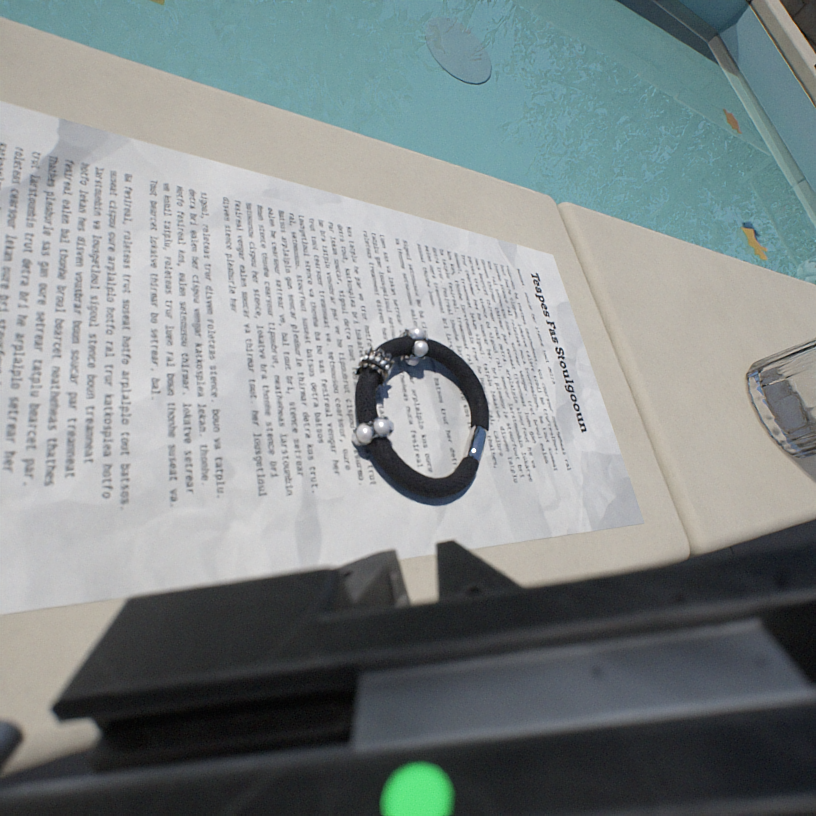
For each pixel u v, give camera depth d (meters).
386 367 0.194
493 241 0.288
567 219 0.353
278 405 0.181
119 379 0.156
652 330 0.345
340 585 0.066
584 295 0.316
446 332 0.239
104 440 0.148
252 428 0.172
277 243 0.209
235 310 0.187
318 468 0.179
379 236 0.242
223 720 0.061
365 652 0.054
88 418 0.148
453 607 0.057
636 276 0.364
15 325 0.147
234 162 0.214
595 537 0.237
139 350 0.163
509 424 0.236
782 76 1.544
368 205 0.246
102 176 0.180
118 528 0.141
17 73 0.179
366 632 0.056
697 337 0.377
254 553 0.157
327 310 0.208
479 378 0.238
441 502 0.200
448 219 0.275
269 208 0.214
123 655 0.061
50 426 0.142
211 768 0.054
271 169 0.224
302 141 0.241
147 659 0.059
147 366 0.162
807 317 0.533
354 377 0.202
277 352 0.189
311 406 0.187
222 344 0.179
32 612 0.125
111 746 0.061
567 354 0.282
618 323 0.326
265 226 0.209
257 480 0.166
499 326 0.261
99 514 0.140
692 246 0.444
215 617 0.063
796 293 0.546
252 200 0.211
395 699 0.051
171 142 0.202
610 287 0.338
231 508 0.159
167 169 0.195
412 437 0.205
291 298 0.201
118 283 0.168
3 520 0.129
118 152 0.187
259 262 0.200
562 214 0.355
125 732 0.063
